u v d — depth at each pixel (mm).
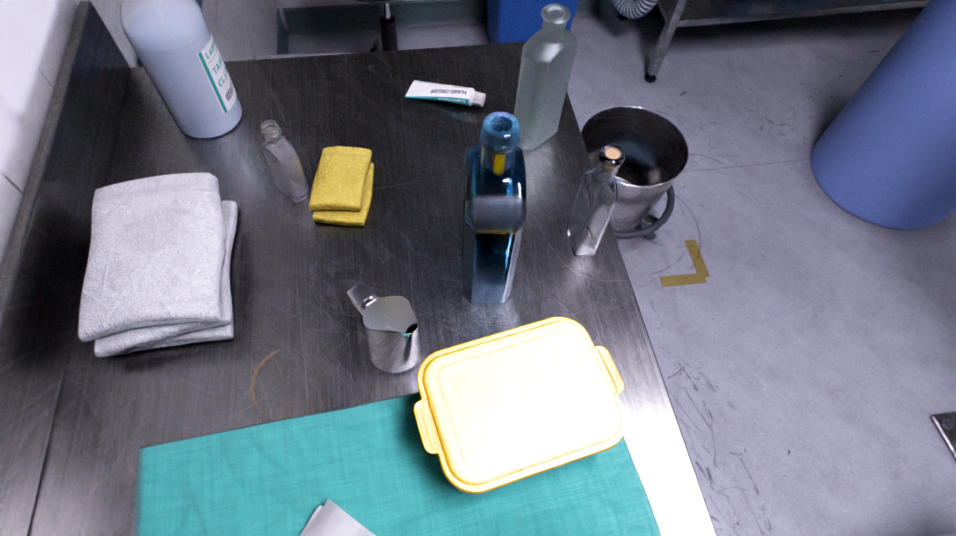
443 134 770
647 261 1768
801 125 2082
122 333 565
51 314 575
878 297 1728
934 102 1532
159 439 557
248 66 824
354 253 670
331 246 674
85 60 697
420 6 2240
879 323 1684
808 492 1438
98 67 726
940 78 1498
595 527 527
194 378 588
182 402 575
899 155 1669
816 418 1534
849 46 2311
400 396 584
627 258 1771
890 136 1664
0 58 78
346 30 2269
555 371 534
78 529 516
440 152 754
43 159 598
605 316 639
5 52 79
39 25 87
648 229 1632
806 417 1534
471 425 506
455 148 758
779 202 1901
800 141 2042
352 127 771
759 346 1634
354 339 615
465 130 775
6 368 506
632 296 653
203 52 663
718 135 2046
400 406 578
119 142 744
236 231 681
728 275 1751
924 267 1788
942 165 1620
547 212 709
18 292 532
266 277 650
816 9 2017
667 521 533
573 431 506
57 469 540
